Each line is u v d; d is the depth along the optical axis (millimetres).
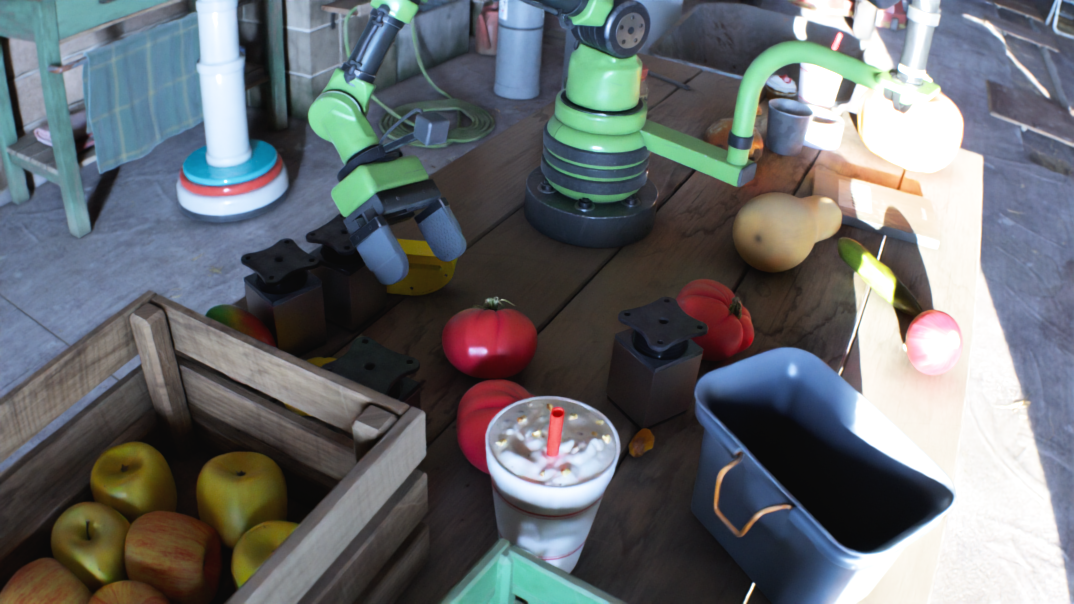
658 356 753
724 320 838
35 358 1958
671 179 1248
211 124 2514
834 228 1091
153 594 502
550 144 1037
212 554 575
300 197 2757
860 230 1161
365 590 561
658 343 735
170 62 2474
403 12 778
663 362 746
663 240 1091
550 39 4456
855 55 2680
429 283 934
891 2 665
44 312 2129
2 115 2450
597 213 1043
